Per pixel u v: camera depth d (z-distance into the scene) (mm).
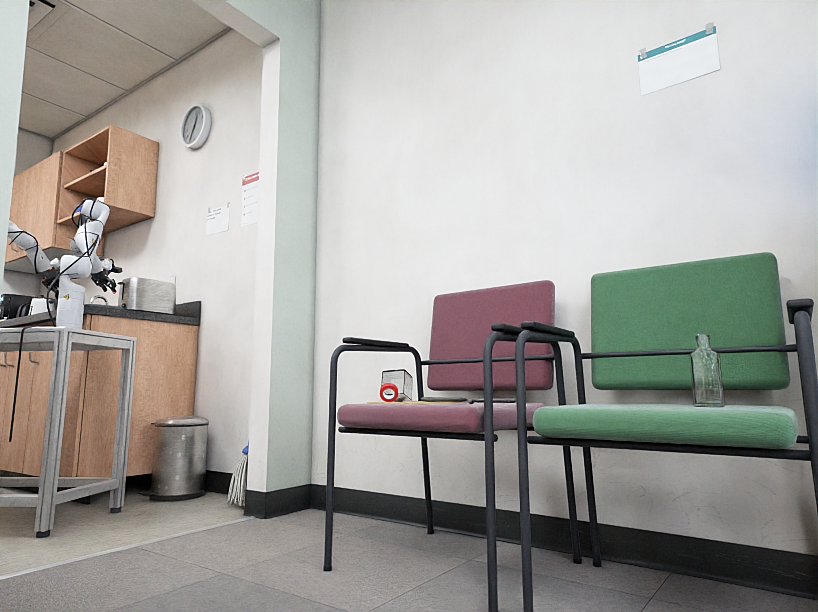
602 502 1662
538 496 1781
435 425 1356
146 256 3475
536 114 1952
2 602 1348
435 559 1632
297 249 2453
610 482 1655
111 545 1823
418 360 1959
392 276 2258
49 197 3675
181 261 3228
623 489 1632
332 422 1597
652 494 1584
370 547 1760
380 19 2477
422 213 2204
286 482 2281
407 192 2263
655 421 1063
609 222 1750
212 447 2838
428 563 1595
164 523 2116
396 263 2253
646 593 1367
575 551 1599
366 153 2431
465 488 1942
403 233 2250
